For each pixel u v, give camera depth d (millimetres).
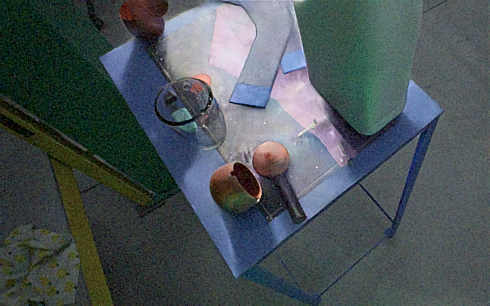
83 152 1044
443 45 1747
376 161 521
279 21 643
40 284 785
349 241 1305
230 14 664
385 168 1441
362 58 373
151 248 1300
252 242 467
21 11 682
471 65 1686
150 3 555
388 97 466
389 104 486
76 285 803
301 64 602
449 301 1208
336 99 505
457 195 1384
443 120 1545
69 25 835
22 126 849
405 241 1303
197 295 1224
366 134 519
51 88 825
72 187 987
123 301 1217
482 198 1378
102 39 1060
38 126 893
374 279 1243
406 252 1285
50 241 848
